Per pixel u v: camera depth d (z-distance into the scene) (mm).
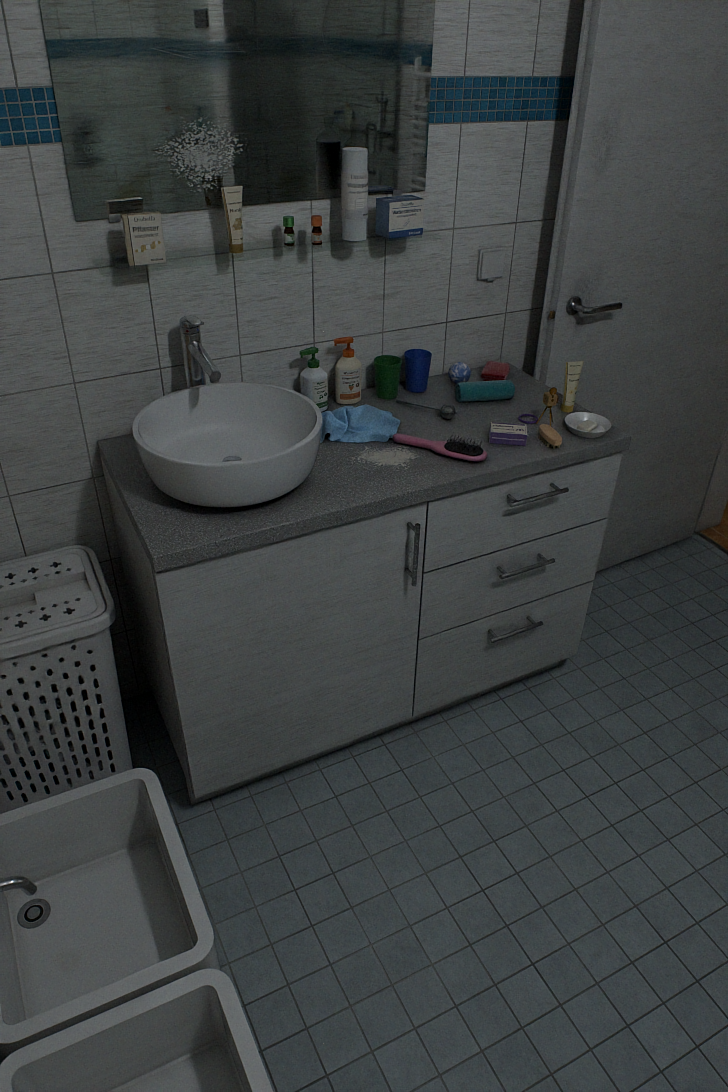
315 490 1685
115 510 1877
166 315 1784
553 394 1903
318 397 1975
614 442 1911
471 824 1985
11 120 1447
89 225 1609
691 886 1846
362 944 1721
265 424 1831
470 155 1918
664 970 1679
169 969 1374
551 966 1686
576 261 2066
